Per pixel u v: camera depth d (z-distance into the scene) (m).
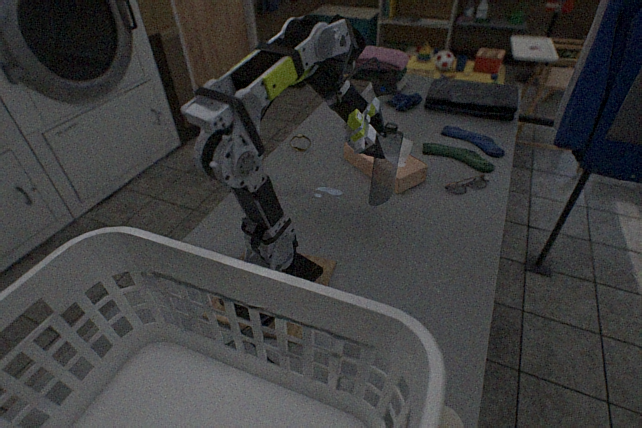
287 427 0.635
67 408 0.635
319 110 1.543
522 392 1.517
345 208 1.072
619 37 1.029
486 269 0.893
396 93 1.634
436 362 0.441
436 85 1.555
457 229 0.998
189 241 0.983
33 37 2.542
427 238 0.975
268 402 0.666
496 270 0.891
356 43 0.685
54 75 1.976
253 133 0.550
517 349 1.657
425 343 0.459
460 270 0.893
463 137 1.337
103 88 2.241
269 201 0.656
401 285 0.862
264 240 0.703
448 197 1.100
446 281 0.869
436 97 1.486
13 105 1.876
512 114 1.414
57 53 2.592
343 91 0.694
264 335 0.773
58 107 2.075
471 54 4.313
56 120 2.083
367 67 1.604
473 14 4.069
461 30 4.209
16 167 1.956
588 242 2.137
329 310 0.532
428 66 2.873
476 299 0.830
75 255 0.608
